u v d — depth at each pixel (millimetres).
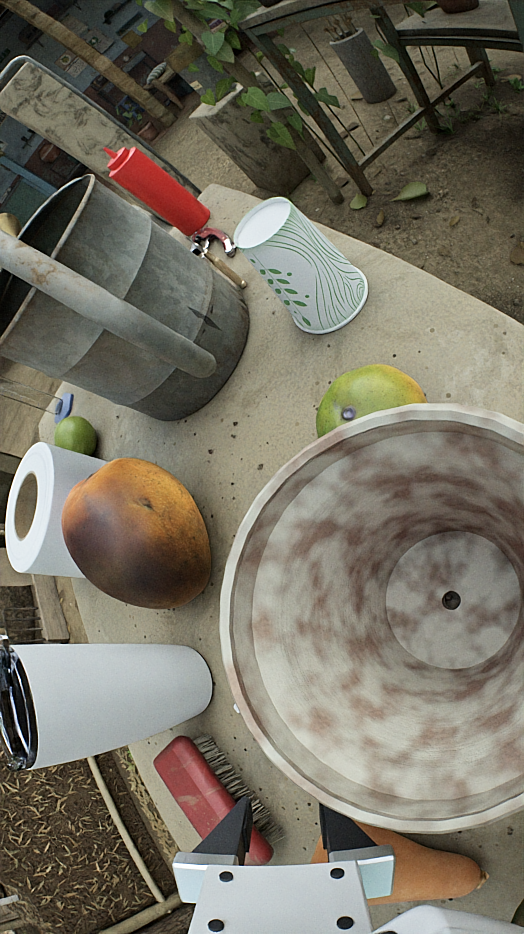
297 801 243
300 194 1382
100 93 3800
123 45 3343
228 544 342
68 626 1621
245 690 149
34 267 190
